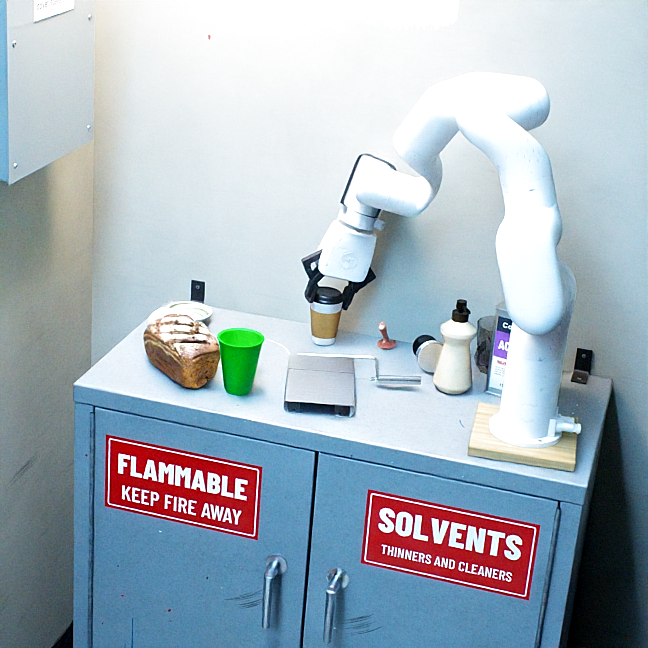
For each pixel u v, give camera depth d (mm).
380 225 2622
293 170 2719
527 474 2291
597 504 2783
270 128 2702
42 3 2301
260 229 2783
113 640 2668
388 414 2460
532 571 2352
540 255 2157
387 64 2590
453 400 2533
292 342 2726
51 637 3064
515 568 2359
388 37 2572
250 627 2563
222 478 2466
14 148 2297
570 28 2472
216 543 2519
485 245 2659
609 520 2787
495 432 2364
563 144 2548
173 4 2670
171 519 2529
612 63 2472
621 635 2871
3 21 2204
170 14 2679
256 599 2537
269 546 2488
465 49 2539
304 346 2712
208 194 2789
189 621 2599
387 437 2377
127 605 2628
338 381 2513
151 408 2455
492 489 2320
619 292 2616
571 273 2283
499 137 2177
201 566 2547
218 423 2426
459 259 2684
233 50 2667
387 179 2513
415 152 2384
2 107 2259
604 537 2804
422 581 2422
